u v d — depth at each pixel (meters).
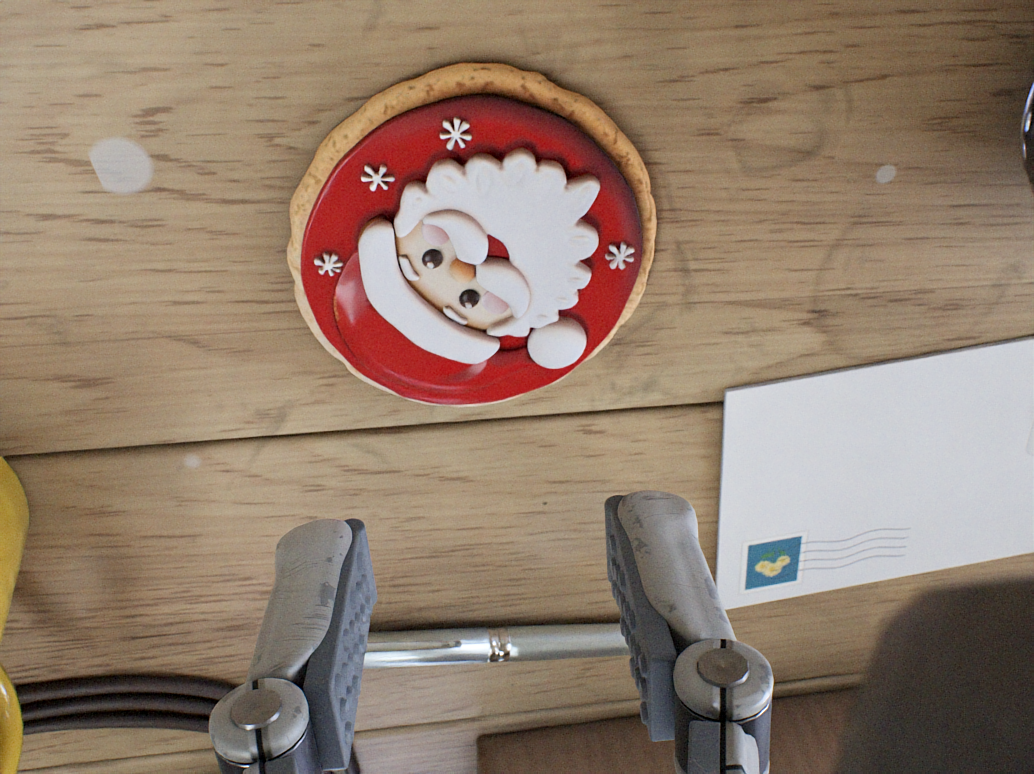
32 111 0.246
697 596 0.141
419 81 0.251
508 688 0.405
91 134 0.251
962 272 0.317
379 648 0.361
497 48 0.254
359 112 0.254
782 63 0.268
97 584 0.339
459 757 0.427
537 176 0.258
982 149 0.292
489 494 0.342
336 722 0.135
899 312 0.323
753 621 0.404
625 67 0.262
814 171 0.288
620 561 0.154
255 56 0.246
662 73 0.264
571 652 0.377
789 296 0.313
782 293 0.312
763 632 0.409
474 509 0.345
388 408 0.314
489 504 0.345
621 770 0.407
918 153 0.290
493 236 0.267
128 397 0.298
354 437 0.320
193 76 0.247
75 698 0.366
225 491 0.324
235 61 0.246
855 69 0.272
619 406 0.328
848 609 0.408
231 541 0.337
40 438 0.301
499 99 0.250
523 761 0.409
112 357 0.289
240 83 0.249
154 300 0.280
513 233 0.266
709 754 0.118
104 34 0.238
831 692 0.437
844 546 0.382
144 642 0.358
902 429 0.350
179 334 0.288
